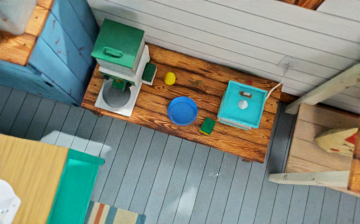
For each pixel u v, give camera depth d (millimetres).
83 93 1760
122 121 1859
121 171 1798
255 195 1802
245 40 1358
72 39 1417
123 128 1850
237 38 1362
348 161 1614
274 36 1262
